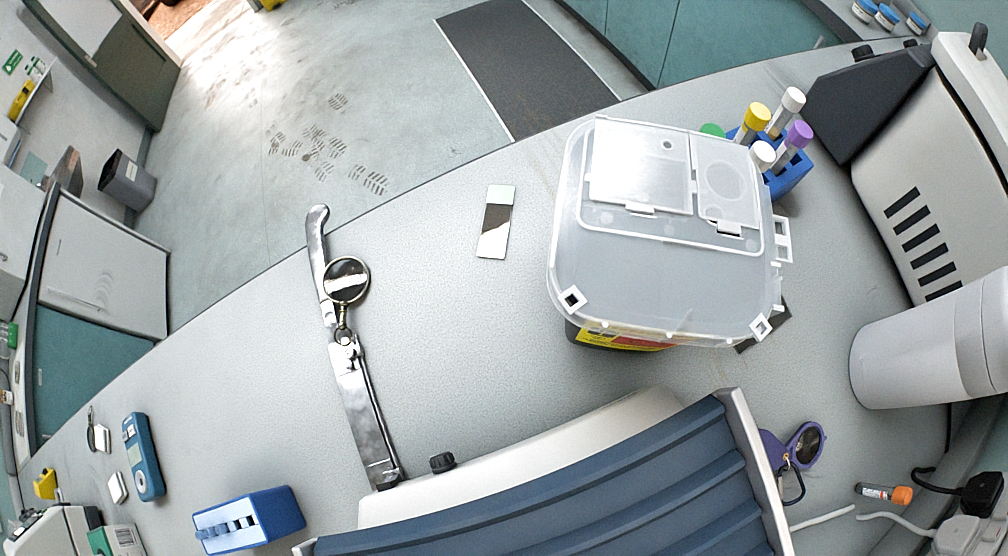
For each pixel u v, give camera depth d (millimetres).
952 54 93
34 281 587
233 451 307
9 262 470
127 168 1535
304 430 307
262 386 326
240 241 1510
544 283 322
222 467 302
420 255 346
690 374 281
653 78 1285
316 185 1532
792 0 522
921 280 219
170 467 307
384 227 361
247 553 268
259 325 348
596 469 170
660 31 1075
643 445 171
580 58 1569
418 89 1631
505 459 232
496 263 334
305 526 274
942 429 194
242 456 304
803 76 365
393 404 306
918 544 122
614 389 287
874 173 251
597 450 214
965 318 110
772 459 231
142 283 1294
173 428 323
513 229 342
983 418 142
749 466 157
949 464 159
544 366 301
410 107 1597
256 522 225
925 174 180
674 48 1063
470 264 337
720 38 836
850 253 286
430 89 1619
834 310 273
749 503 153
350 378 313
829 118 285
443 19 1809
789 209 311
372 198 1460
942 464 172
